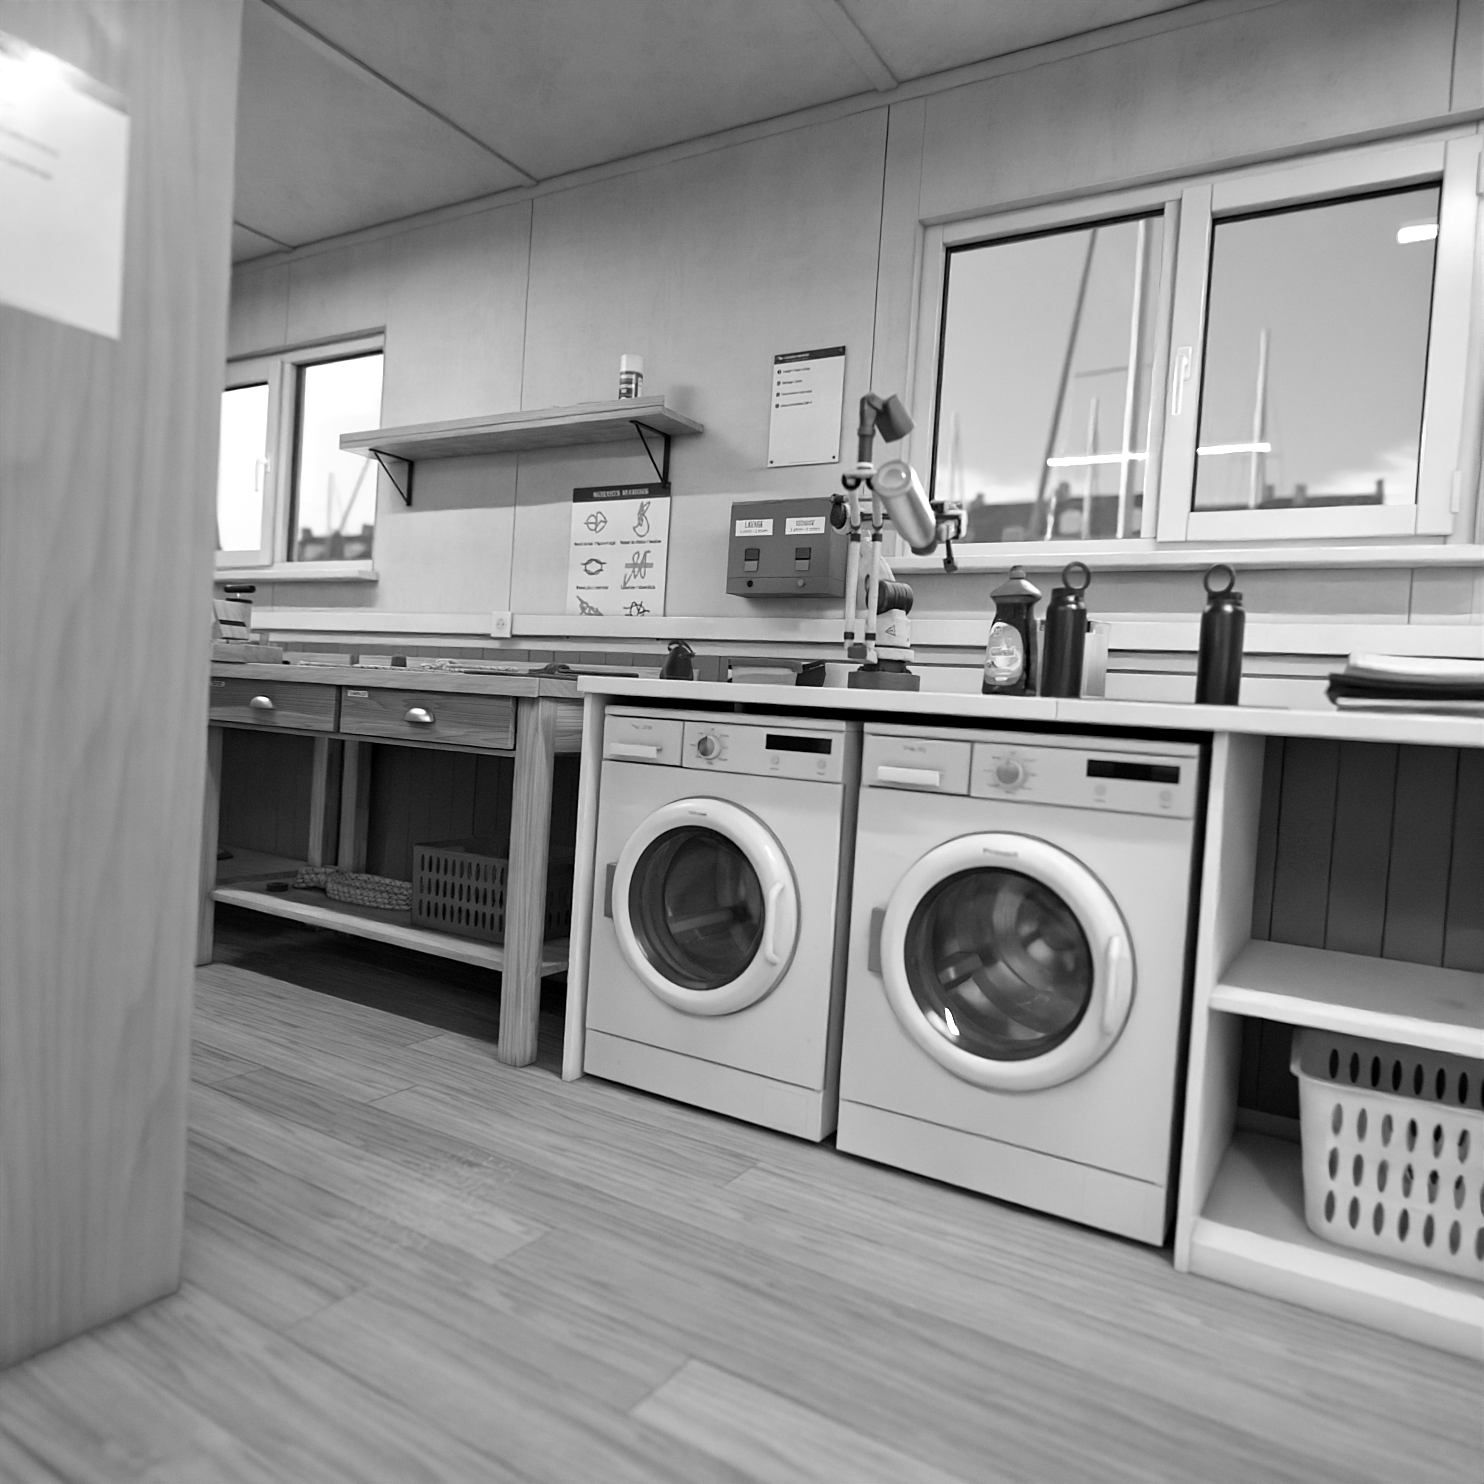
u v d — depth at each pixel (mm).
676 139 2994
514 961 2457
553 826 3232
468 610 3435
